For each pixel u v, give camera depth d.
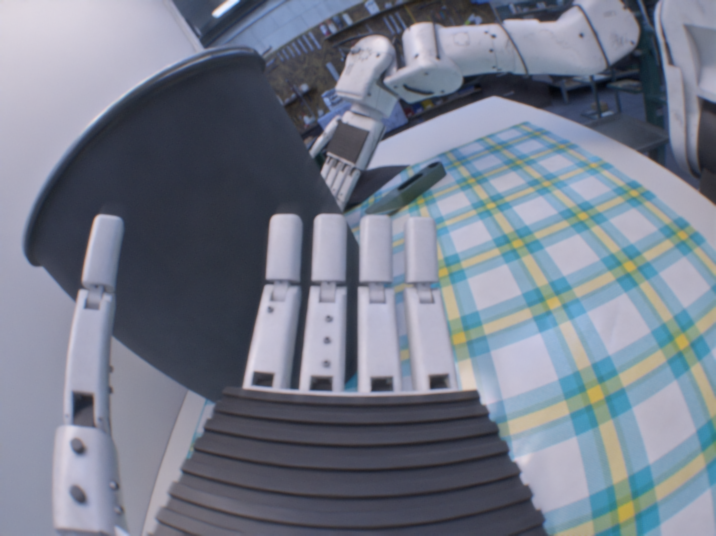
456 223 0.339
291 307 0.109
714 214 0.103
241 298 0.167
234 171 0.150
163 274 0.138
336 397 0.070
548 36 0.209
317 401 0.068
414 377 0.095
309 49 2.711
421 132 0.726
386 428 0.061
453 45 0.282
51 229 0.098
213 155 0.139
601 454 0.093
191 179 0.133
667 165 0.909
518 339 0.189
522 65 0.260
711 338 0.071
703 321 0.083
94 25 0.267
